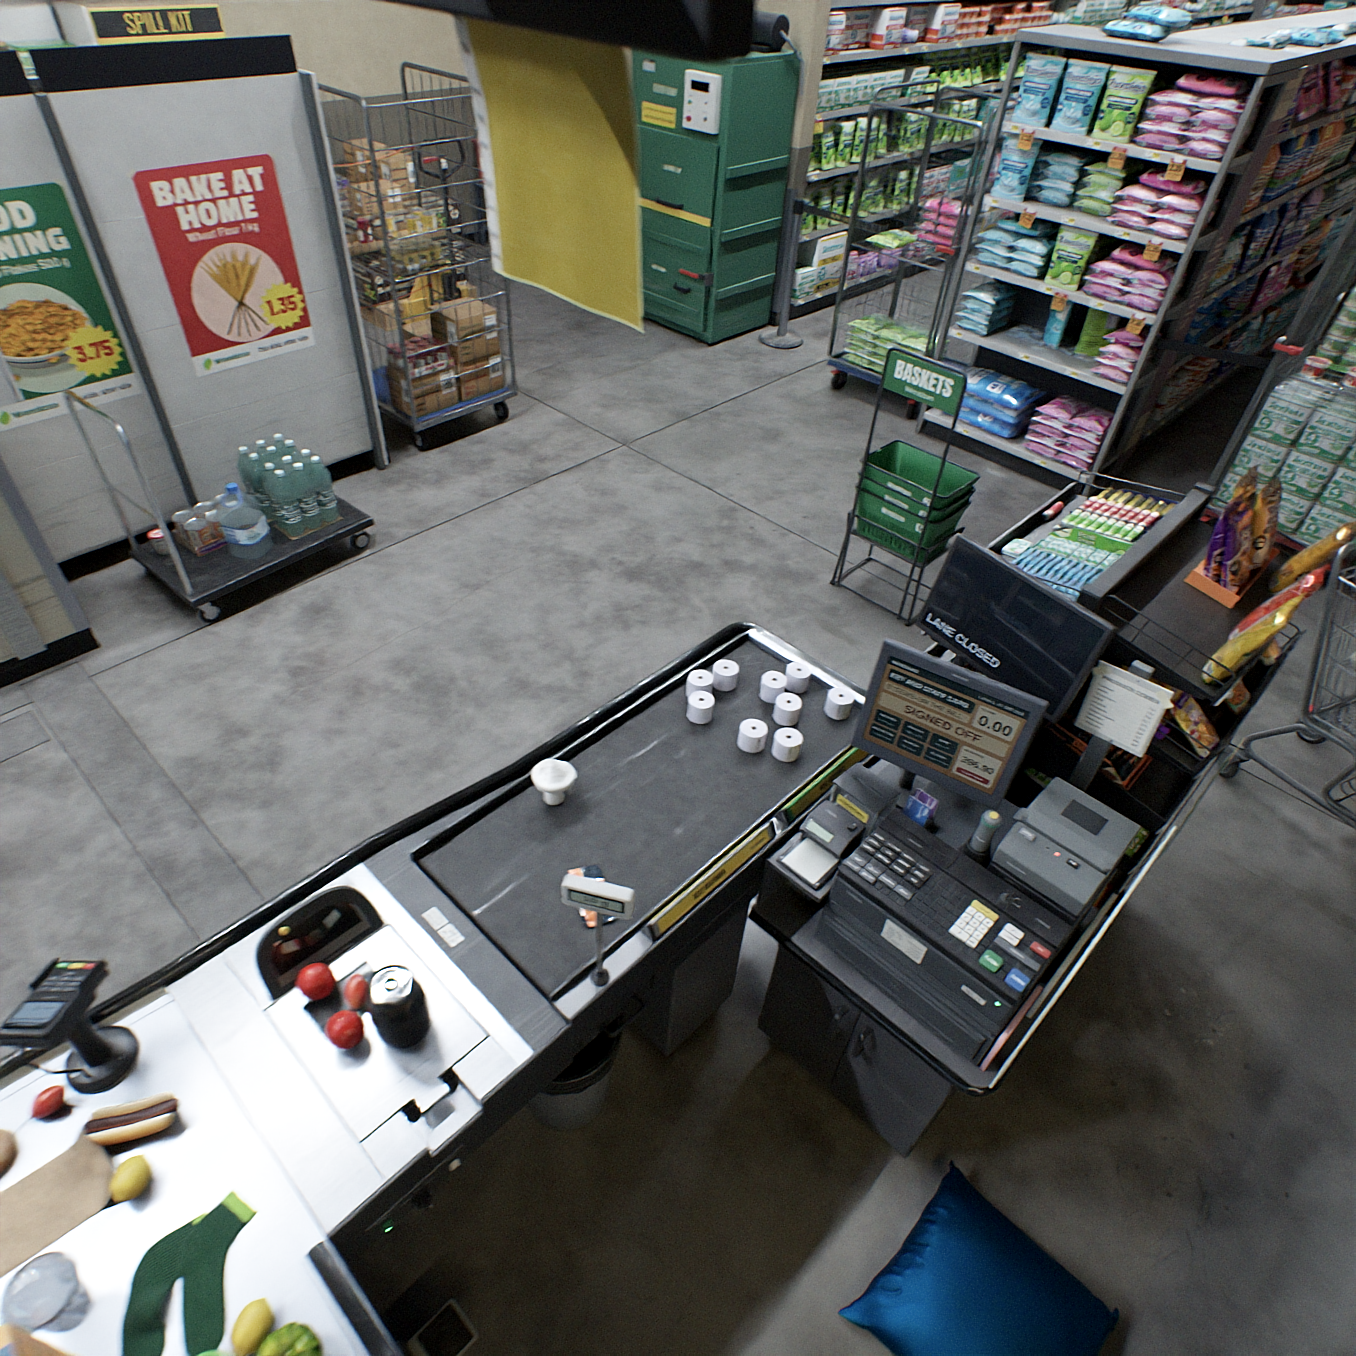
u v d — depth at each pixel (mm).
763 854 1971
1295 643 2093
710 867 1940
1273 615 1684
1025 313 5097
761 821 2028
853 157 6374
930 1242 2073
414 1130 1520
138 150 3343
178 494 4128
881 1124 2240
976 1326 1935
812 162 6154
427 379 4808
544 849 1970
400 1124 1526
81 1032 1497
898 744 1957
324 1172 1465
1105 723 1837
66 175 3220
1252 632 1706
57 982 1470
